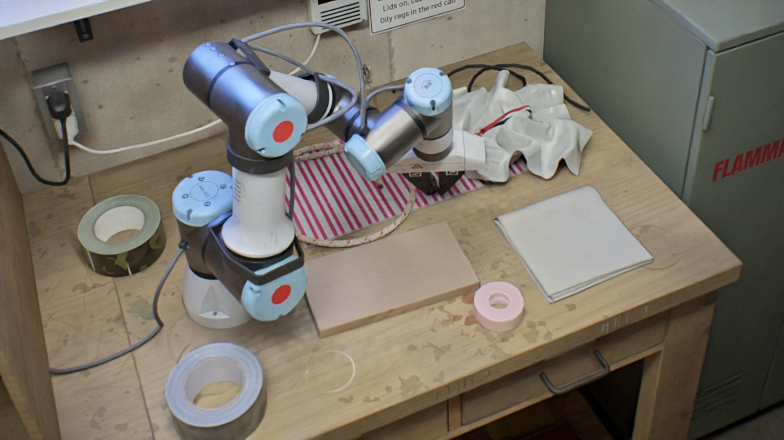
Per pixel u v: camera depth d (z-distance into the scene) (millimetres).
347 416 1237
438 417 1341
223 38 1612
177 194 1292
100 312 1402
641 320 1412
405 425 1320
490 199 1535
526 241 1447
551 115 1651
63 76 1485
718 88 1438
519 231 1462
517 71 1801
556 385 1417
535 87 1689
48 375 1291
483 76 1796
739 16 1429
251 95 1093
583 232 1457
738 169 1571
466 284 1374
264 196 1148
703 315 1478
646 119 1619
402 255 1427
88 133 1609
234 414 1193
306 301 1393
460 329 1335
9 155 1573
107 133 1624
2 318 1057
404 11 1724
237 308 1350
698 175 1537
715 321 1809
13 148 1569
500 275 1408
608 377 2051
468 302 1371
